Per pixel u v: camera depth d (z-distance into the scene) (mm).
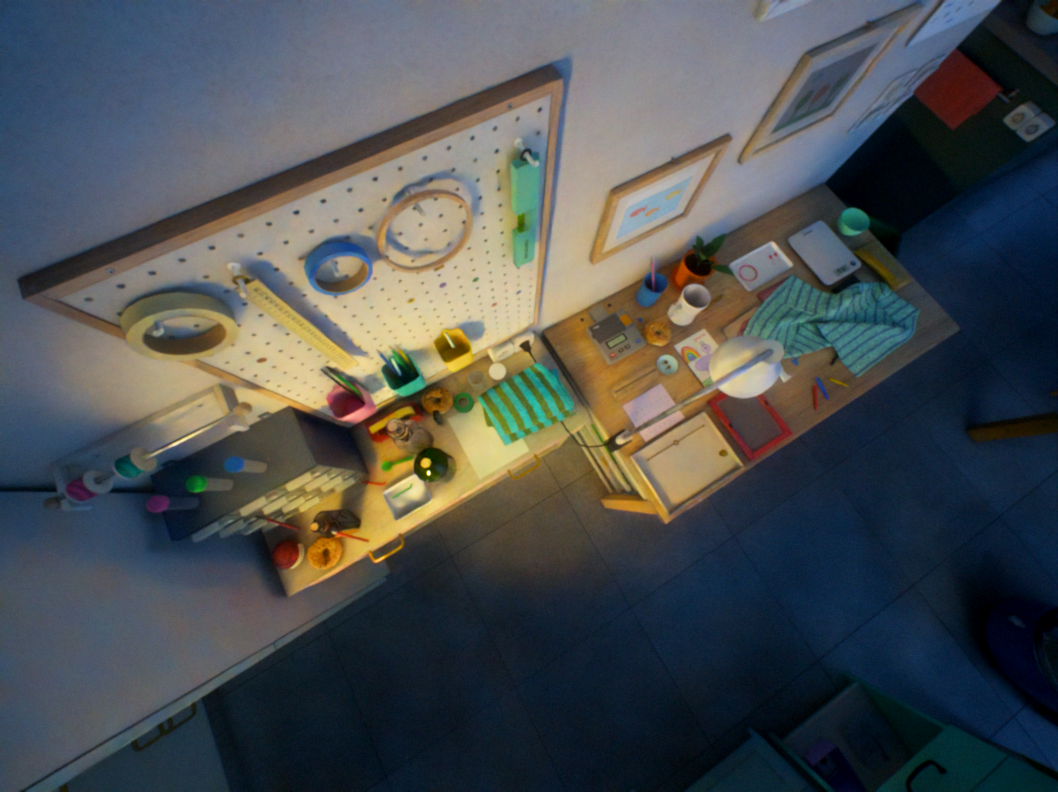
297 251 471
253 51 313
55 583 578
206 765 1418
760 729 1603
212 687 719
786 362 1235
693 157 774
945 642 1710
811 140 1051
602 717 1600
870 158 2080
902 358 1250
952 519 1856
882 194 2112
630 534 1799
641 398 1185
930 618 1735
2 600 515
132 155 330
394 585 1714
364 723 1574
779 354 726
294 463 788
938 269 2242
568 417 1126
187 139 340
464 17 370
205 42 294
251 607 898
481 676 1628
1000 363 2089
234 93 329
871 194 2157
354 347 718
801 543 1808
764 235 1366
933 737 1338
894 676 1669
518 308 946
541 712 1599
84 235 362
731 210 1195
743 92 703
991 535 1841
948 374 2063
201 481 691
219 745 1484
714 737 1591
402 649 1647
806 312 1261
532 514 1811
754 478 1885
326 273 526
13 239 337
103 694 563
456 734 1570
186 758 1370
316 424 897
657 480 1121
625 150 671
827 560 1791
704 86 634
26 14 243
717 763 1567
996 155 1681
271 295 479
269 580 997
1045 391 2051
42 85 271
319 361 698
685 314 1195
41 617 543
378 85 382
